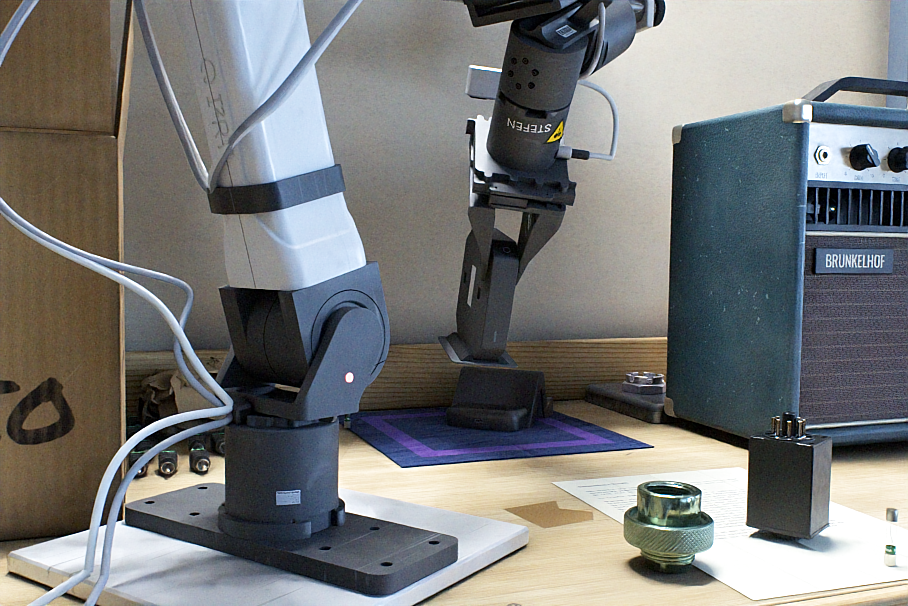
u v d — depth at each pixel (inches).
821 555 20.46
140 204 35.59
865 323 30.59
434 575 17.80
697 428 35.02
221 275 36.87
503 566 19.56
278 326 18.98
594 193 42.67
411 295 39.79
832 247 29.88
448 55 39.68
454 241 40.34
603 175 42.77
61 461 21.04
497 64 40.52
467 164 40.32
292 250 18.19
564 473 27.78
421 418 36.16
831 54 47.04
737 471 28.21
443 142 39.86
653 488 20.01
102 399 21.25
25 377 20.67
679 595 18.04
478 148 27.97
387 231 39.22
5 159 20.23
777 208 29.49
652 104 43.46
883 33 48.16
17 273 20.47
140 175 35.52
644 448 31.44
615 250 43.27
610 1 24.83
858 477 27.74
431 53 39.40
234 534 18.68
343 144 38.29
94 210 20.92
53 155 20.56
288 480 18.57
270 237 18.19
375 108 38.68
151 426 17.73
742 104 45.29
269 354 19.27
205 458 27.30
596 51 26.02
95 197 20.91
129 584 17.05
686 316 34.28
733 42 44.86
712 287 32.76
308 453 18.72
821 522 21.35
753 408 30.71
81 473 21.20
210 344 36.89
